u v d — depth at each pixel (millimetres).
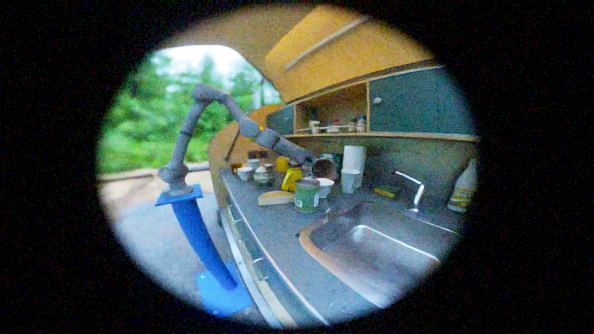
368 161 669
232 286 601
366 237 368
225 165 1095
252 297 367
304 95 983
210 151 1000
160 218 1338
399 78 311
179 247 935
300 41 587
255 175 604
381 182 620
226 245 1075
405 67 403
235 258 553
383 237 354
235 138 1066
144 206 1553
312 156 541
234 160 1130
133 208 1425
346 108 721
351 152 548
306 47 616
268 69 957
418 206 326
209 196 2193
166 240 983
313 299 126
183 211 408
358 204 417
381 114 401
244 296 567
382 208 381
